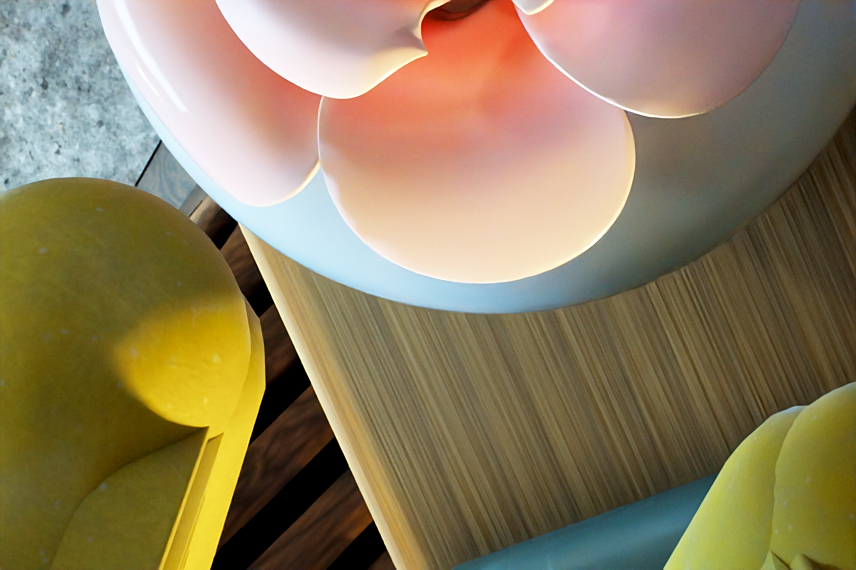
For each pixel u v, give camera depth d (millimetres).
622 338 228
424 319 236
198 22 150
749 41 136
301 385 849
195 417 87
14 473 81
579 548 221
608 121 142
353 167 148
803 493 94
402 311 237
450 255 149
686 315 225
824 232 218
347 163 148
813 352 221
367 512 761
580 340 230
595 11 140
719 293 223
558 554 222
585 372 231
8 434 82
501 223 147
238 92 150
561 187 144
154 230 86
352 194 149
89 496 82
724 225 165
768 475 96
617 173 143
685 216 161
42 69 1275
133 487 83
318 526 735
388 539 245
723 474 101
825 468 93
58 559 79
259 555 732
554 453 235
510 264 148
